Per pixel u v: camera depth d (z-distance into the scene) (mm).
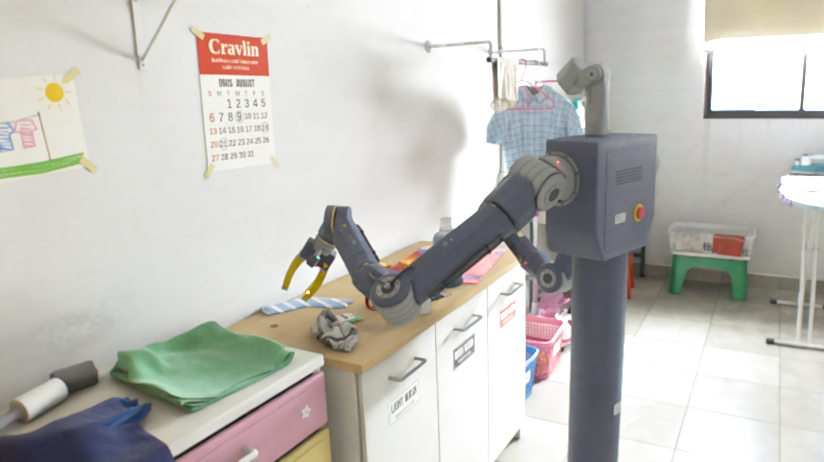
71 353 1384
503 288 2310
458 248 1418
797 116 4191
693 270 4742
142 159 1509
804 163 4061
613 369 1681
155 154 1540
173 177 1594
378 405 1604
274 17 1862
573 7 4487
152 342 1576
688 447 2553
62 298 1356
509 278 2356
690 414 2813
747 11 4154
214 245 1733
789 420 2708
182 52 1584
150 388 1244
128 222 1489
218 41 1681
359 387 1537
